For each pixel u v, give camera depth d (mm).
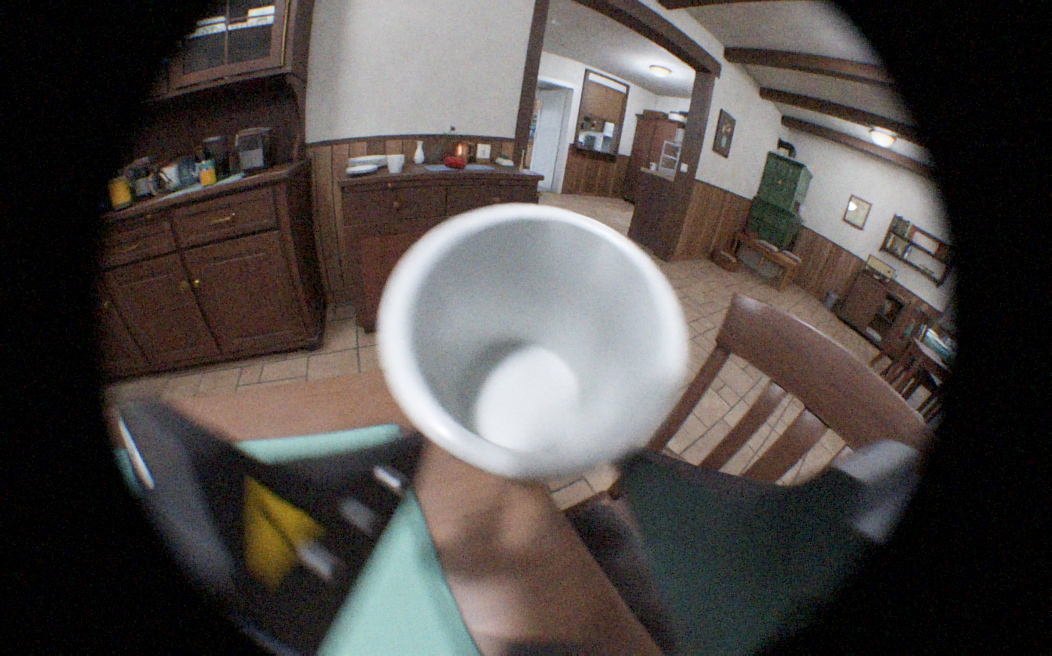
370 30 912
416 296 83
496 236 101
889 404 152
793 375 264
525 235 104
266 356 1153
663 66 3004
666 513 56
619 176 5643
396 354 68
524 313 150
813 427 237
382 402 296
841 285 2843
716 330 1966
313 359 1226
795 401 1345
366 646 92
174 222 596
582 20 2188
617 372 112
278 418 238
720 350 349
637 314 97
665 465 64
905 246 1749
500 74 1355
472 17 1079
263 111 862
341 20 809
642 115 4777
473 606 141
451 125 1427
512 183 1330
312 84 940
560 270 118
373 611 116
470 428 150
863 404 181
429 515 203
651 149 4873
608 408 106
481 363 170
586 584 163
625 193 5761
